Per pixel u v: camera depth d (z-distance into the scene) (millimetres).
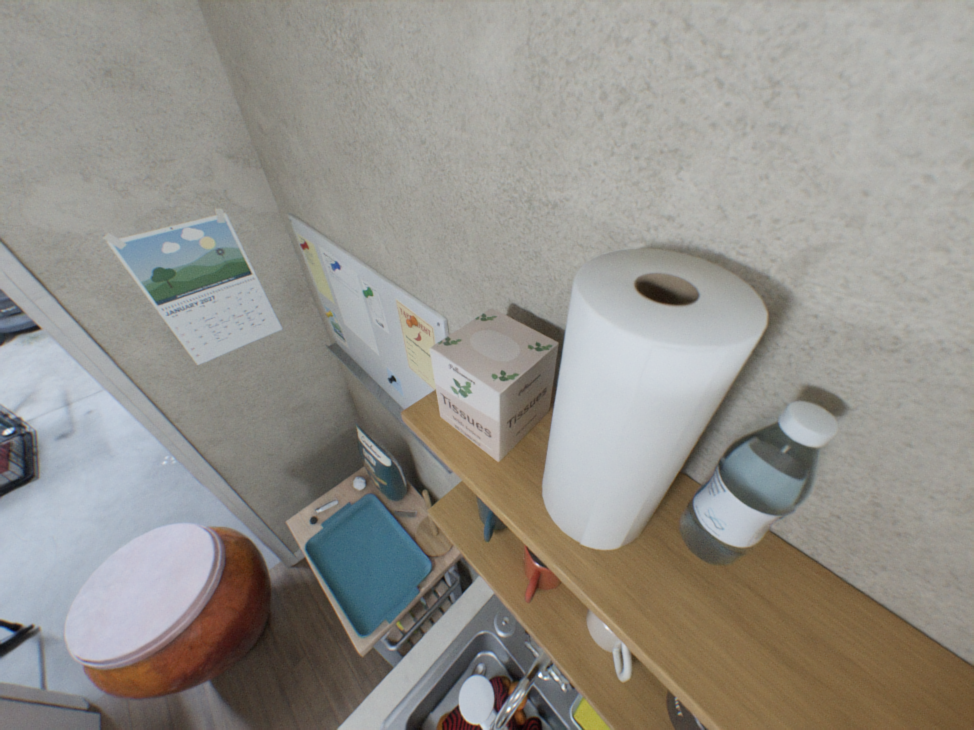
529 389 438
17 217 831
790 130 246
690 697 304
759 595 359
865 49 209
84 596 1357
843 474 325
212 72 942
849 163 234
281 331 1387
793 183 258
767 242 285
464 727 1000
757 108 253
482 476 452
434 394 553
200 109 958
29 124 785
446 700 1088
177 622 1310
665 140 302
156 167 950
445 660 1037
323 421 1735
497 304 576
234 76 924
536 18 331
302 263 1290
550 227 430
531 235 457
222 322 1227
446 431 502
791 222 269
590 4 296
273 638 1802
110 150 882
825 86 226
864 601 355
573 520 374
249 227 1158
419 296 757
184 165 986
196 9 874
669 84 283
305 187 930
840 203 246
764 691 307
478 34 380
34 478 2430
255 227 1169
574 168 373
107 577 1404
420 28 430
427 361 856
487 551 671
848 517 339
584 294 244
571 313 263
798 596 358
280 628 1832
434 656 1046
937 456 271
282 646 1778
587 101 333
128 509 2278
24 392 2997
